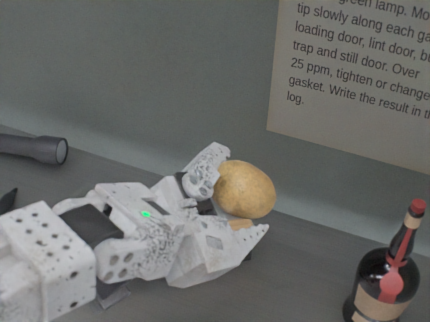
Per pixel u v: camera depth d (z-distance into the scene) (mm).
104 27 642
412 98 527
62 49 691
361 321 508
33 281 236
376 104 548
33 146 710
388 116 550
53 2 652
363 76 537
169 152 715
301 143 619
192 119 667
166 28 606
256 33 563
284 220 651
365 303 490
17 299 231
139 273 285
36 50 712
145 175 713
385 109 547
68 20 659
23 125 815
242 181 372
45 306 243
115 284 341
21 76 754
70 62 698
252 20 556
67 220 275
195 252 315
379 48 512
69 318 529
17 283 234
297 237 628
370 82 537
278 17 540
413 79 515
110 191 314
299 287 569
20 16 689
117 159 766
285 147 632
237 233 361
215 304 550
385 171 591
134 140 730
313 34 534
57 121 775
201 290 564
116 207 304
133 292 559
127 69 665
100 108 723
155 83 659
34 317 245
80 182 698
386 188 603
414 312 541
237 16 561
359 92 549
